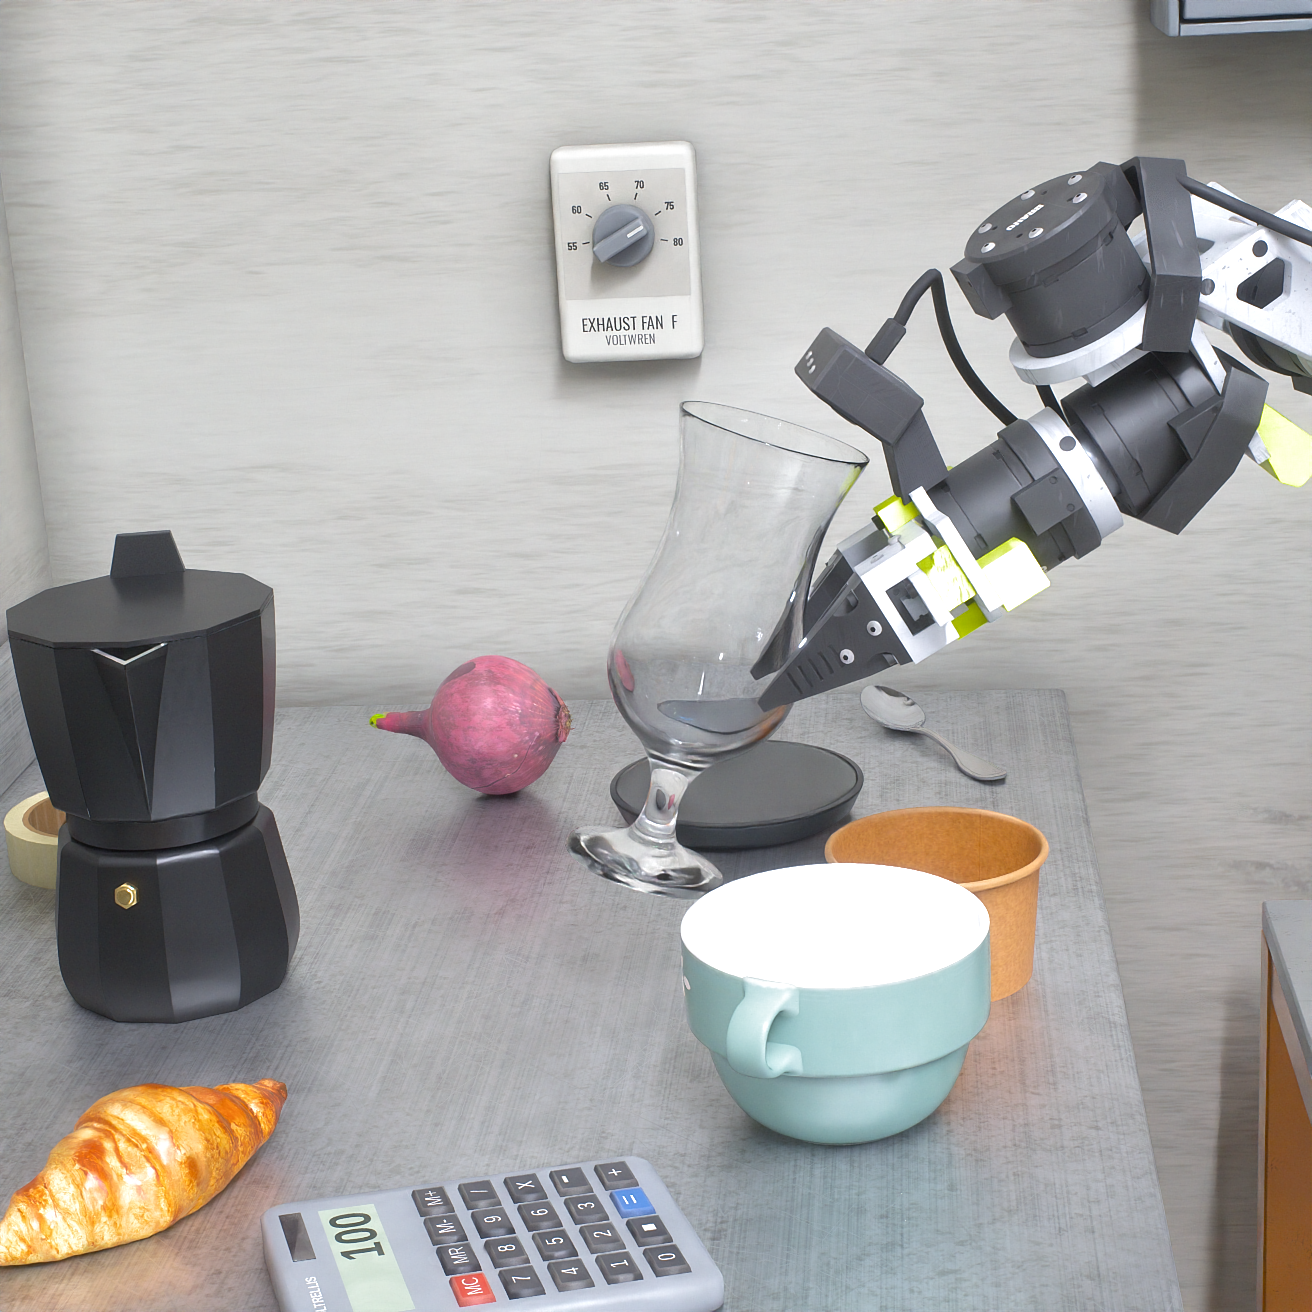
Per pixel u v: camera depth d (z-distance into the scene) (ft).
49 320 4.999
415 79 4.802
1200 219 3.507
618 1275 2.894
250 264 4.932
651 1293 2.878
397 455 5.019
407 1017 3.703
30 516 5.038
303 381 4.991
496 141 4.823
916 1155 3.234
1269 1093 4.764
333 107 4.830
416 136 4.833
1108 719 5.053
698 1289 2.890
